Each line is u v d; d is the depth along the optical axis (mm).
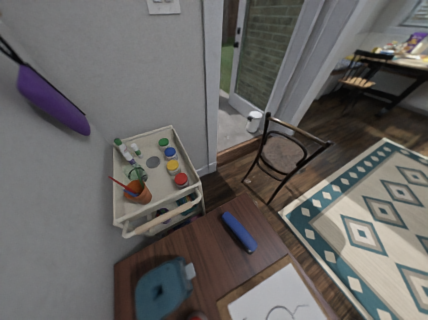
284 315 333
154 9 469
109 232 456
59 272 265
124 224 433
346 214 1175
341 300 837
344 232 1083
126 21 462
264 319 330
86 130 445
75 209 358
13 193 242
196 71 688
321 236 1067
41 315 216
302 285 368
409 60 1794
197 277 388
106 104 603
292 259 411
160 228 761
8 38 360
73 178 393
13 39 375
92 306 302
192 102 802
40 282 231
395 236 1058
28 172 280
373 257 973
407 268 929
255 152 1700
